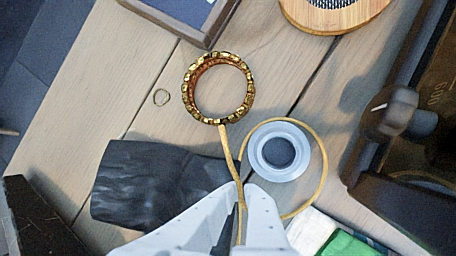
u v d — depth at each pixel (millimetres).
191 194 159
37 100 1370
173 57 210
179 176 181
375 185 105
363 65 160
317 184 162
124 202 182
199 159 158
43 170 248
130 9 224
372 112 100
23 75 1434
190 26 181
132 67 224
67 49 1334
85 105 239
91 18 249
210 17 176
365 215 151
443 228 61
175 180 187
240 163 169
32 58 1424
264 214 76
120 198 180
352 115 159
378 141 96
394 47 156
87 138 233
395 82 130
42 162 250
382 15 160
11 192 213
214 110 192
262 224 70
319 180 162
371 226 149
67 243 198
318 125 166
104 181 175
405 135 95
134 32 228
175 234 70
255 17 189
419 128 89
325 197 160
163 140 205
